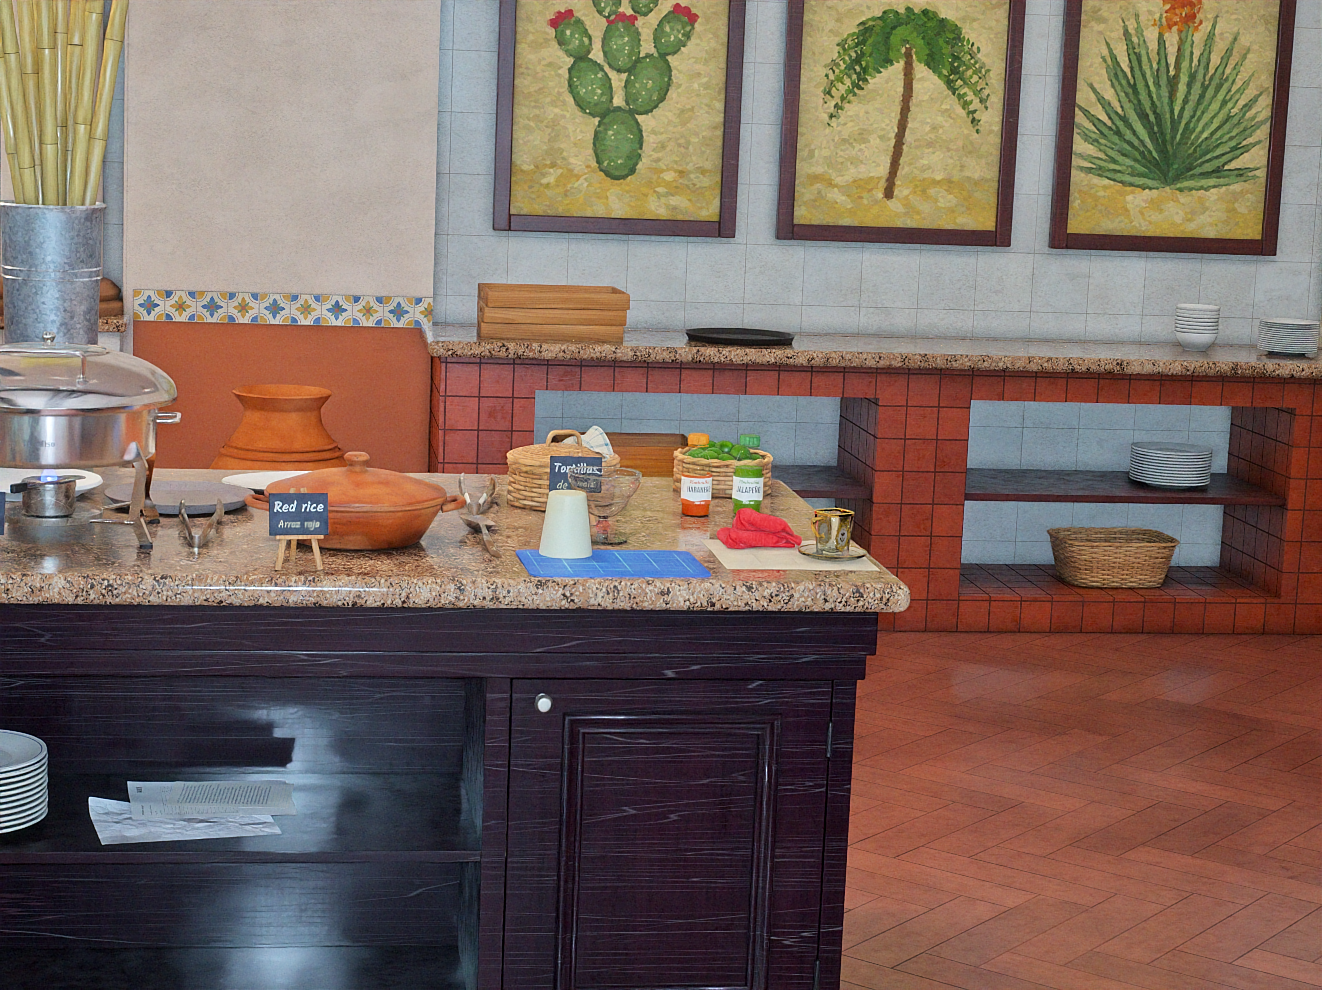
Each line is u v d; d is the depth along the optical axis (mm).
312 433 7688
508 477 4688
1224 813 6106
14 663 3926
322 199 7992
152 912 4510
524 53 8083
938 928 5174
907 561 8002
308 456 7637
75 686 4420
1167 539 8395
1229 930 5234
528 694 4067
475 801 4239
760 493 4647
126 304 7958
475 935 4195
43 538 4148
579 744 4084
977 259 8441
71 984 4326
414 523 4164
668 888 4159
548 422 8323
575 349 7679
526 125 8123
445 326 8079
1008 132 8341
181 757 4469
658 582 4007
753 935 4185
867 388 7885
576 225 8185
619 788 4117
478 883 4149
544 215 8169
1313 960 5068
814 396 7865
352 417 8125
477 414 7719
